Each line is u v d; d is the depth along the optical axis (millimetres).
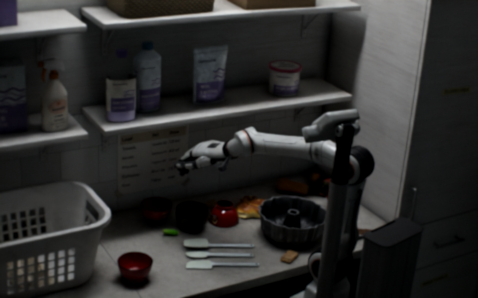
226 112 2816
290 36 3134
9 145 2427
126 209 3025
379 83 2994
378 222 3064
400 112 2912
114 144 2899
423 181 3010
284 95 3010
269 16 2758
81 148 2834
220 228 2940
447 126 2965
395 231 2267
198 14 2633
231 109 2848
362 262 2256
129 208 3034
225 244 2815
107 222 2447
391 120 2964
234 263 2703
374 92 3029
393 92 2930
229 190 3239
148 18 2542
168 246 2792
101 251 2726
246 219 3018
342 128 2096
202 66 2821
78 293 2477
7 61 2480
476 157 3129
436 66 2813
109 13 2576
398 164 2965
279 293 3511
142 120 2692
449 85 2886
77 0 2621
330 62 3253
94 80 2767
